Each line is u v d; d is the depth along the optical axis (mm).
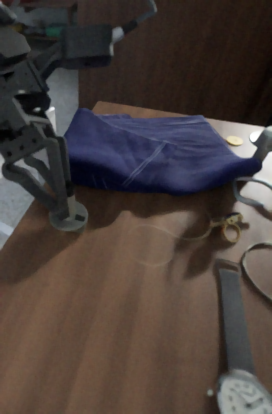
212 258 265
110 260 268
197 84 1155
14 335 222
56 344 216
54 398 191
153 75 1195
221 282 245
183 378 197
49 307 238
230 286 241
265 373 197
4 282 256
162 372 200
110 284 251
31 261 271
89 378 199
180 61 1116
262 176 344
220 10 956
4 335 223
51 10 3240
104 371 202
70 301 241
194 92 1182
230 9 945
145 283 250
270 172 349
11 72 243
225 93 1139
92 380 198
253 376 191
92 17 1120
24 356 211
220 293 240
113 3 1058
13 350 214
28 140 214
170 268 259
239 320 221
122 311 233
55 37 2996
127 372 201
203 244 277
